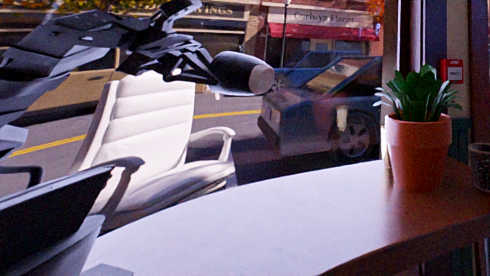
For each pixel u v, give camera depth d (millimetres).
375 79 4677
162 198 1981
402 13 1219
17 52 589
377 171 868
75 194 524
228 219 641
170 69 581
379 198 704
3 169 584
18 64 606
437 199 704
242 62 628
